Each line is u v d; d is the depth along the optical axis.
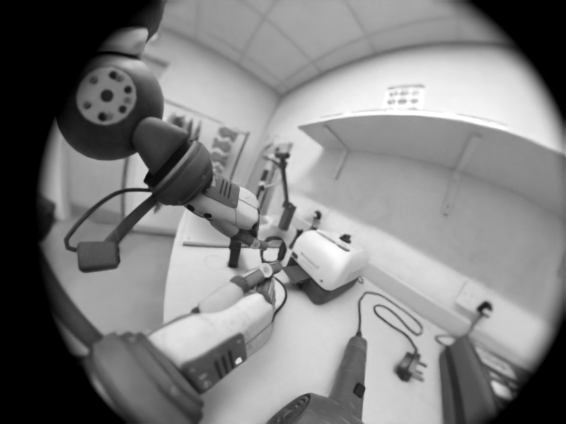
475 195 0.246
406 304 0.344
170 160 0.057
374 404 0.069
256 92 1.212
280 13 0.292
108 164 0.461
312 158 0.803
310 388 0.090
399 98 0.430
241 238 0.144
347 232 0.579
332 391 0.074
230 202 0.117
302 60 0.760
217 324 0.051
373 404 0.070
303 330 0.183
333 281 0.237
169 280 0.144
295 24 0.386
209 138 1.160
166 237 1.139
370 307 0.300
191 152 0.069
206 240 0.281
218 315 0.056
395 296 0.378
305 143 0.878
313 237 0.307
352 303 0.299
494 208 0.196
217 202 0.105
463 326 0.190
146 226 0.959
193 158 0.070
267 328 0.080
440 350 0.156
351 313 0.260
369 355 0.154
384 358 0.148
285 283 0.292
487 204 0.215
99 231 0.458
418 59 0.315
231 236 0.133
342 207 0.614
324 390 0.090
